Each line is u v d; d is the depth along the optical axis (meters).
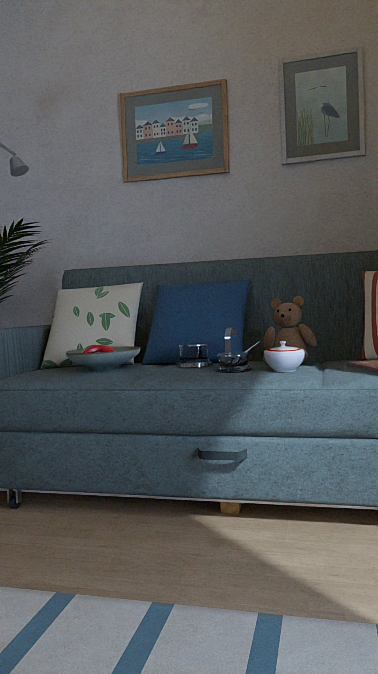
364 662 0.970
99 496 1.914
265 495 1.587
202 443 1.623
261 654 1.004
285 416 1.551
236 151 2.455
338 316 2.144
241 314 2.113
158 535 1.564
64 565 1.402
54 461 1.748
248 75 2.418
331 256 2.176
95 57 2.587
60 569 1.381
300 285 2.190
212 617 1.130
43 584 1.308
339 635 1.051
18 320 2.791
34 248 2.739
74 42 2.608
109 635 1.082
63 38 2.620
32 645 1.060
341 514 1.664
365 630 1.063
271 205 2.434
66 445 1.735
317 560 1.373
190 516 1.697
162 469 1.658
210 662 0.987
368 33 2.284
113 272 2.402
